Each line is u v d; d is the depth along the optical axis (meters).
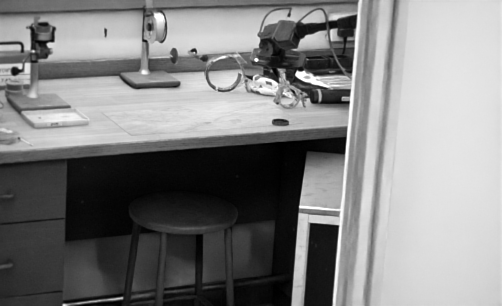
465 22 1.689
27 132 3.608
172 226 3.909
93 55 4.184
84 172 4.252
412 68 1.677
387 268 1.747
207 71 4.082
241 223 4.573
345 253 1.697
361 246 1.672
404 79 1.677
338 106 4.042
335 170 3.727
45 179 3.544
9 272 3.575
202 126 3.755
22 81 3.925
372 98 1.619
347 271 1.705
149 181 4.355
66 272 4.352
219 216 3.996
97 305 4.281
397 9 1.600
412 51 1.670
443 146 1.729
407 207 1.733
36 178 3.533
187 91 4.094
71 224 4.283
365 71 1.634
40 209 3.562
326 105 4.044
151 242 4.450
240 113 3.900
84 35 4.153
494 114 1.746
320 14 4.475
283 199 4.554
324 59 4.394
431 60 1.685
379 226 1.674
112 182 4.302
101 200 4.303
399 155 1.706
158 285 3.958
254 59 3.888
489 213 1.788
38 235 3.580
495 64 1.725
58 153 3.506
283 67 3.852
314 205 3.450
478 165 1.759
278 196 4.573
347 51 4.533
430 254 1.768
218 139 3.689
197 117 3.835
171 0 4.210
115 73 4.208
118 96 3.994
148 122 3.759
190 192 4.177
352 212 1.683
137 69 4.235
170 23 4.261
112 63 4.194
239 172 4.484
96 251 4.376
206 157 4.417
